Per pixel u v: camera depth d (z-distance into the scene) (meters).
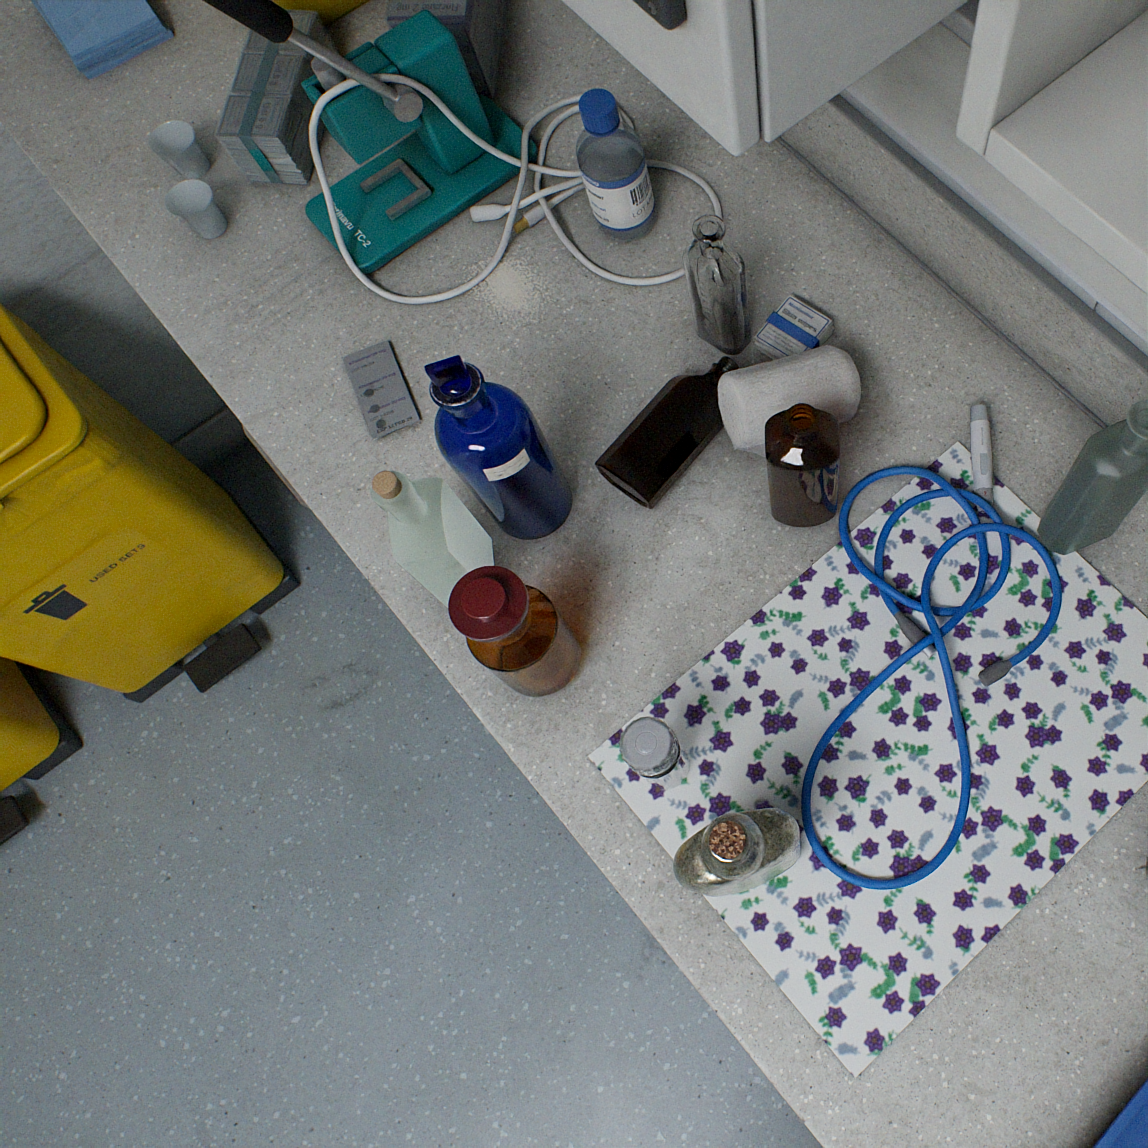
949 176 0.800
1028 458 0.896
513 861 1.650
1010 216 0.770
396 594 0.855
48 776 1.700
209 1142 1.514
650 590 0.855
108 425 1.361
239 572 1.658
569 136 1.020
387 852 1.656
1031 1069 0.730
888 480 0.889
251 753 1.712
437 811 1.678
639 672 0.831
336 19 1.071
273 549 1.823
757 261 0.968
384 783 1.694
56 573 1.380
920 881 0.771
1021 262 0.843
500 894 1.633
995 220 0.850
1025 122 0.418
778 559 0.864
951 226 0.886
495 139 0.999
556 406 0.915
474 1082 1.540
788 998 0.747
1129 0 0.421
